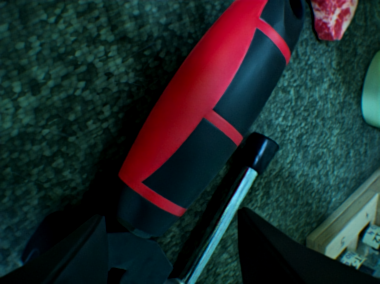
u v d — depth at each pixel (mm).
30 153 109
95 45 113
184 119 113
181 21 130
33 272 59
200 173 119
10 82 99
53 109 110
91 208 128
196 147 115
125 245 121
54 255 67
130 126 129
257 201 189
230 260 189
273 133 182
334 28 172
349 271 54
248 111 120
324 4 164
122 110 125
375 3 217
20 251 115
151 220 118
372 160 275
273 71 121
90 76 115
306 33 178
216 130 115
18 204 111
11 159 106
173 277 165
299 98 188
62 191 119
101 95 119
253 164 161
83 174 123
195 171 117
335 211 252
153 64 128
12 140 104
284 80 176
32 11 97
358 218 246
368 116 239
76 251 70
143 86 128
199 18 135
